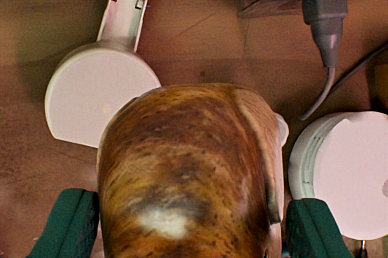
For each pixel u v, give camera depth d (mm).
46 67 388
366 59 480
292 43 460
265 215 131
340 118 429
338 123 411
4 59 377
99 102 341
